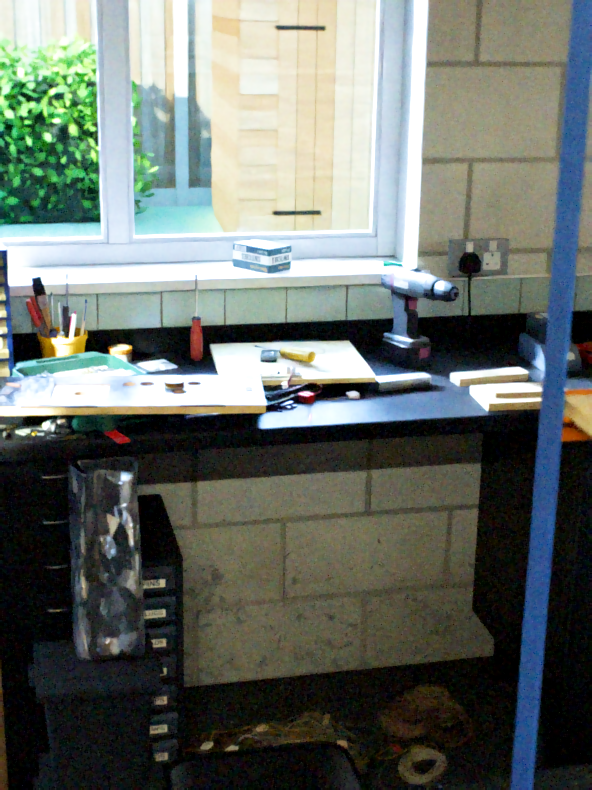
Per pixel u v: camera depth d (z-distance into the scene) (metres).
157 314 3.000
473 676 3.398
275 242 3.104
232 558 3.240
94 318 2.969
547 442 1.066
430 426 2.586
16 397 2.492
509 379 2.837
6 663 2.552
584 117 0.968
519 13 2.990
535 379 2.862
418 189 3.069
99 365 2.854
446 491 3.321
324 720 3.079
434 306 3.152
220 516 3.197
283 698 3.276
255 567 3.263
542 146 3.101
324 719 3.087
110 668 2.418
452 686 3.347
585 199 3.167
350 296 3.095
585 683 2.886
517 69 3.029
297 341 3.054
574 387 2.808
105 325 2.980
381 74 3.140
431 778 2.921
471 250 3.088
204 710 3.215
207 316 3.029
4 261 2.708
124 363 2.809
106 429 2.461
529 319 2.993
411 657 3.447
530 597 1.118
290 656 3.361
